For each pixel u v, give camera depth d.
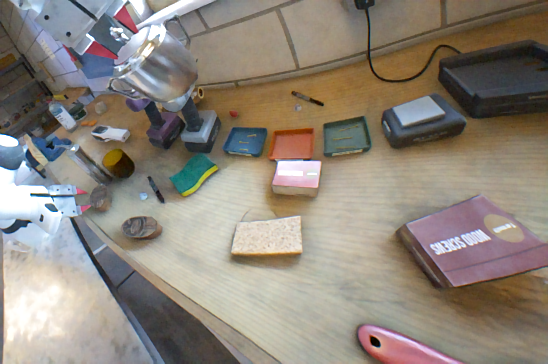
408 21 0.128
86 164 0.462
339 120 0.200
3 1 1.975
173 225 0.251
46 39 1.564
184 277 0.124
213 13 0.533
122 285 0.412
